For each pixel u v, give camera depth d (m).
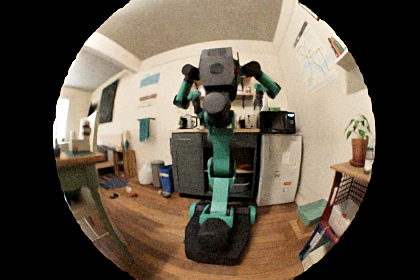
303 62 0.890
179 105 0.940
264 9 0.813
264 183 1.153
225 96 0.581
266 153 1.152
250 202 1.329
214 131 0.812
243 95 1.577
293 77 1.255
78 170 0.204
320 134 0.825
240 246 0.483
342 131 0.498
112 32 0.774
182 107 0.945
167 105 1.975
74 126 2.006
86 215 0.211
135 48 1.595
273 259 0.397
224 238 0.452
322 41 0.398
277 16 0.880
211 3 0.835
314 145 0.935
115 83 2.300
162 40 1.611
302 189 1.074
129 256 0.274
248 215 0.826
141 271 0.213
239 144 1.270
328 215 0.323
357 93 0.244
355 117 0.325
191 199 1.440
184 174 1.390
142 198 1.265
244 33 1.526
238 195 1.299
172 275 0.286
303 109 1.142
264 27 1.256
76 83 1.423
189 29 1.434
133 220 0.772
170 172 1.555
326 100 0.672
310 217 0.484
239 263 0.435
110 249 0.251
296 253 0.361
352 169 0.217
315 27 0.349
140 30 1.130
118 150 1.811
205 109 0.534
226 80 0.610
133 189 1.465
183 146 1.380
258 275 0.281
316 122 0.888
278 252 0.453
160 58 2.032
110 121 2.291
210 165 0.825
